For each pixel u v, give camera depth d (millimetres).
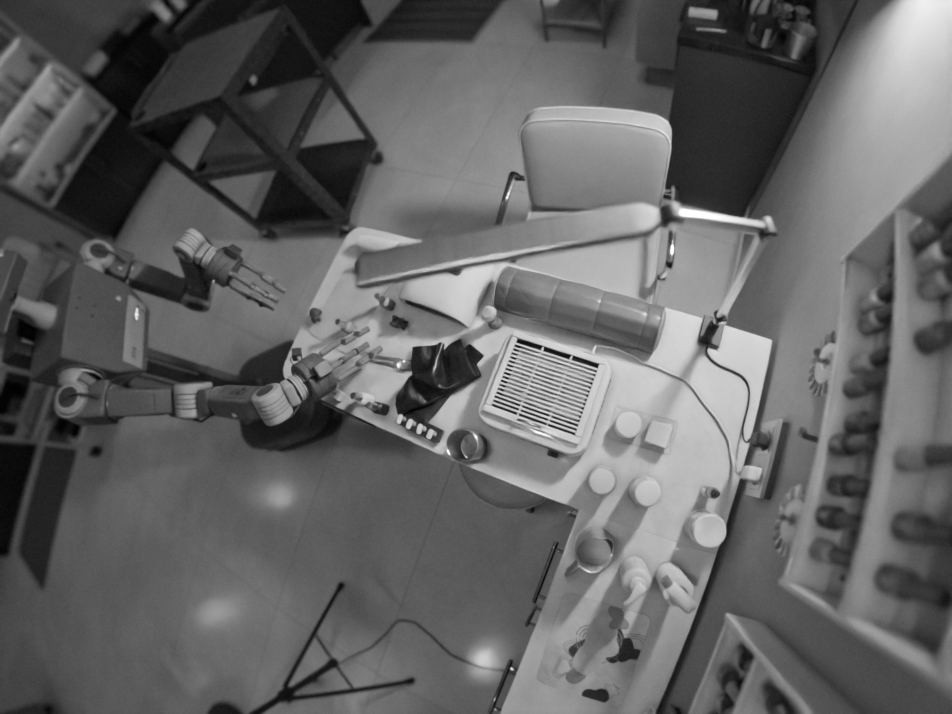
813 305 757
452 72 2445
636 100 2165
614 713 721
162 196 2593
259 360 1673
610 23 2426
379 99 2464
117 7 1995
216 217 2376
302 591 1583
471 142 2211
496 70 2391
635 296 1309
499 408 911
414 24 2714
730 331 948
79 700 1447
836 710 261
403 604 1527
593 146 1153
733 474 851
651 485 764
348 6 2542
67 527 1833
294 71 2380
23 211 1912
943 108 394
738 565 701
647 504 754
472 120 2268
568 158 1207
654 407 919
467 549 1573
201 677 1477
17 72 1536
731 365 923
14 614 1672
